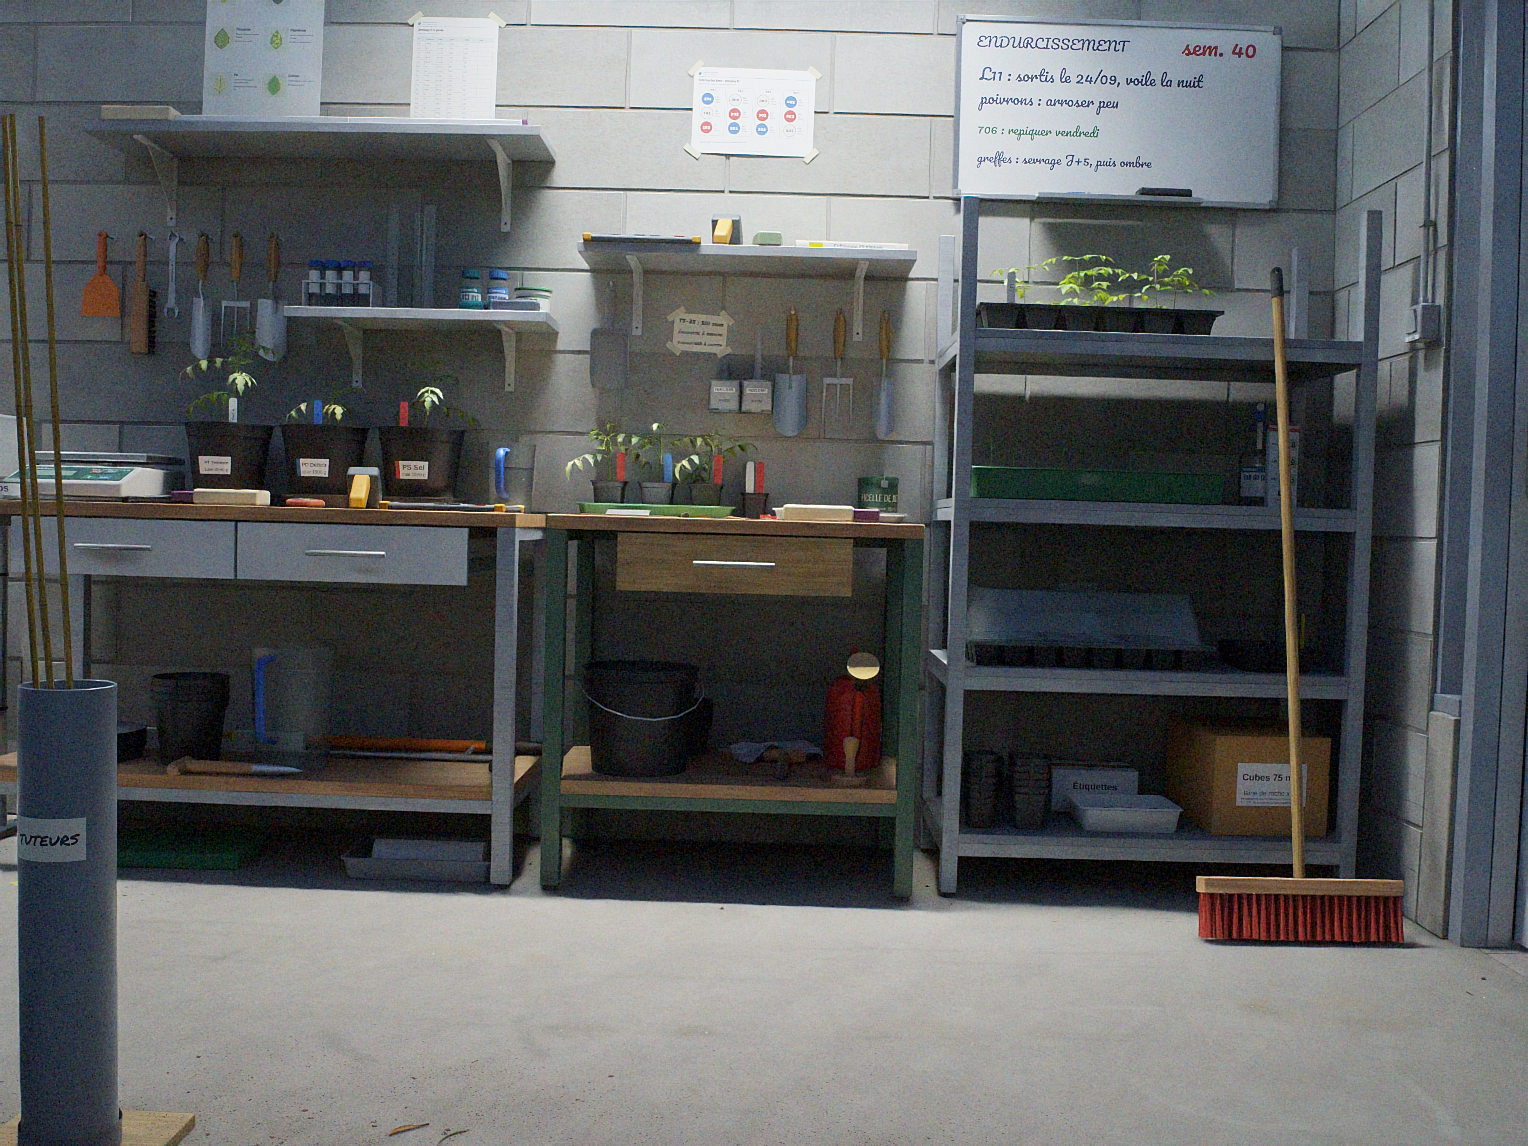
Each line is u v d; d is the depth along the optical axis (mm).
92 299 3407
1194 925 2848
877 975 2483
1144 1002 2368
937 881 3164
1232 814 3059
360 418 3470
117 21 3442
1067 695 3472
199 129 3210
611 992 2352
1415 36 2980
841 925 2793
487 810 2979
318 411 3257
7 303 3471
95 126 3213
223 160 3451
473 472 3471
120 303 3467
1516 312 2674
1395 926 2711
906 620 2955
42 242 3464
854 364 3450
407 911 2795
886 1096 1948
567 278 3451
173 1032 2092
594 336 3430
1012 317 3028
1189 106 3404
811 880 3144
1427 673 2871
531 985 2374
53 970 1598
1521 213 2667
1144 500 3033
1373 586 3152
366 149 3355
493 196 3446
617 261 3343
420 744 3386
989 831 3051
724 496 3465
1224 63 3400
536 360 3459
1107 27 3400
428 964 2466
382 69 3438
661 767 3045
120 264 3467
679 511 3303
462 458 3470
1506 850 2711
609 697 3024
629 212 3443
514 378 3461
